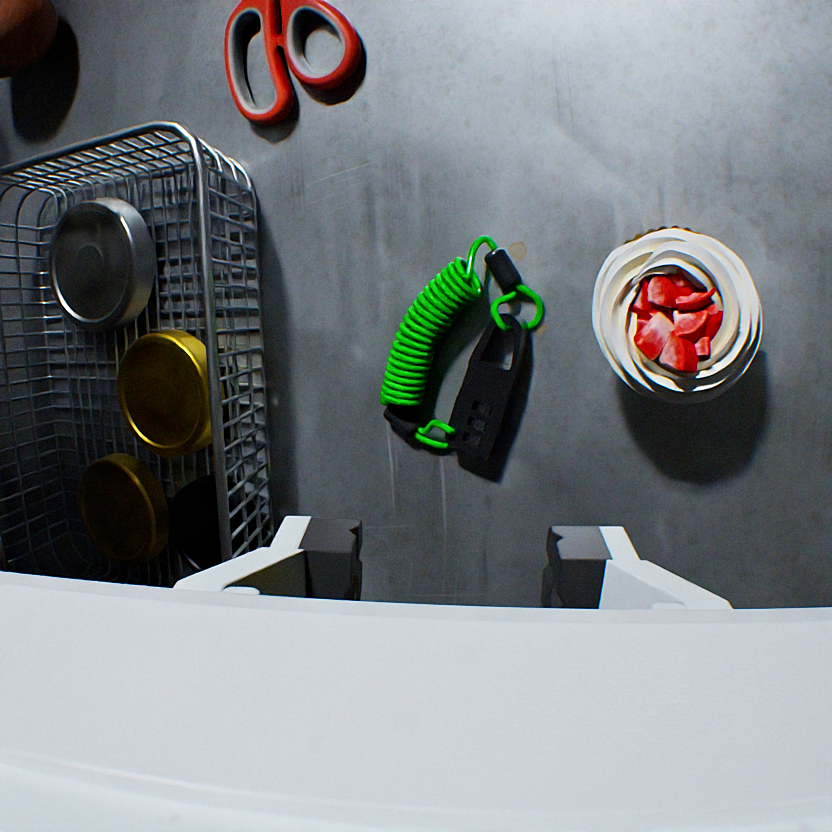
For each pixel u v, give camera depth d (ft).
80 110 1.394
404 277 1.095
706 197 0.804
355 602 0.306
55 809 0.204
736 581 0.897
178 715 0.237
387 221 1.086
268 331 1.265
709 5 0.714
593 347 0.953
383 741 0.219
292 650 0.270
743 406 0.844
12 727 0.230
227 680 0.254
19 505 1.839
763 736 0.192
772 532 0.852
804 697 0.204
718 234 0.808
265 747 0.220
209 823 0.199
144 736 0.227
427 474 1.157
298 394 1.262
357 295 1.150
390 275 1.108
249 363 1.222
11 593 0.319
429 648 0.265
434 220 1.042
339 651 0.267
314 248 1.172
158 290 1.369
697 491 0.909
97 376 1.519
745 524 0.875
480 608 0.293
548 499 1.047
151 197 1.319
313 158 1.128
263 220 1.213
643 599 0.351
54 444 1.661
